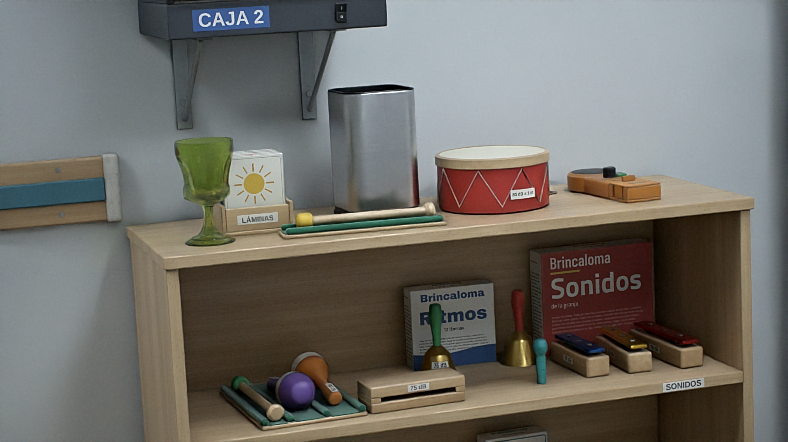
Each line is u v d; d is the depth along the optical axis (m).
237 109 2.729
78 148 2.662
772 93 3.011
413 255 2.827
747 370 2.697
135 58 2.670
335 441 2.829
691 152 2.980
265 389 2.701
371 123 2.586
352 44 2.772
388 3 2.780
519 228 2.542
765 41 2.994
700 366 2.737
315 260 2.777
